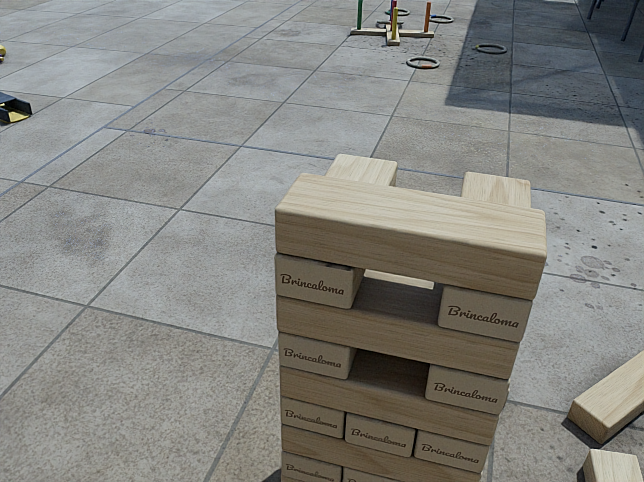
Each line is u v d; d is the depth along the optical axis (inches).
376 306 19.70
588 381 39.99
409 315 19.34
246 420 36.88
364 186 19.47
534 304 46.89
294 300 20.01
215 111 80.37
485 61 102.51
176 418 36.88
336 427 23.05
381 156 69.26
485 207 18.46
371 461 23.55
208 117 78.53
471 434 21.04
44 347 41.87
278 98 84.94
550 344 43.04
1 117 76.24
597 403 36.14
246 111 80.51
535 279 16.83
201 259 51.32
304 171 65.68
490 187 23.23
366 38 113.63
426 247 17.33
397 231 17.35
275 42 110.12
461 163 68.10
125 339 42.77
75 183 62.59
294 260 18.99
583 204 60.61
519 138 74.54
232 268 50.29
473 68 98.89
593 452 33.09
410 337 19.40
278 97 85.28
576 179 65.33
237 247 52.95
